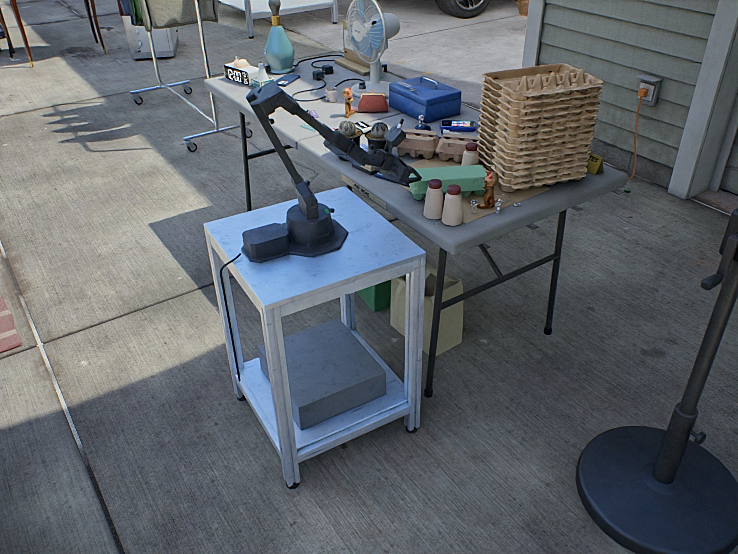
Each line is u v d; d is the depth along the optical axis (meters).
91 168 3.982
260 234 1.781
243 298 2.842
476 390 2.354
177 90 5.183
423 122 2.523
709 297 2.802
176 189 3.730
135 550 1.846
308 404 1.966
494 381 2.392
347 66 3.112
